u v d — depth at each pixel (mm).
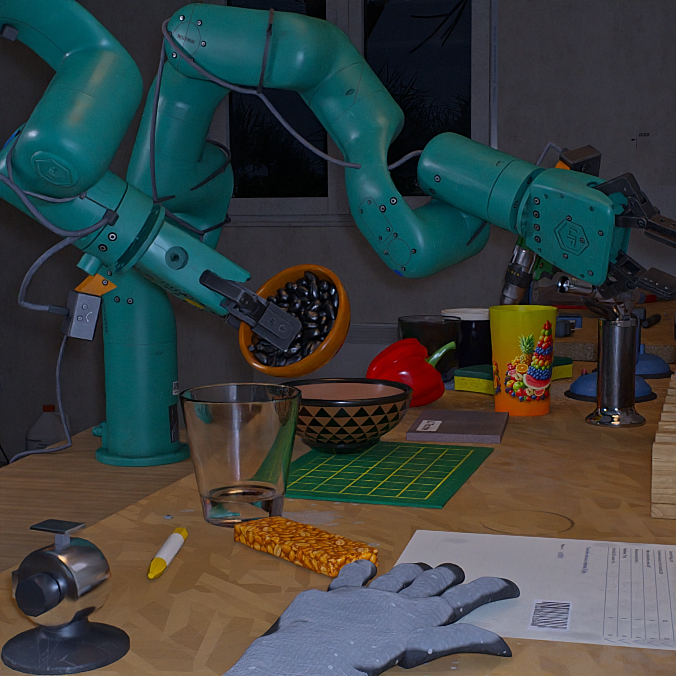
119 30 4650
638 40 4059
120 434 1514
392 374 1416
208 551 860
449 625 648
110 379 1515
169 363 1521
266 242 4561
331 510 971
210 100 1449
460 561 831
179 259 1065
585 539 882
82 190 988
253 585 783
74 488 1386
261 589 774
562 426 1323
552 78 4162
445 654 635
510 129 4227
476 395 1538
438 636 634
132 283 1481
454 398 1516
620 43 4078
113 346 1505
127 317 1491
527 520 936
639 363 1676
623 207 1180
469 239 1309
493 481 1067
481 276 4319
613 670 637
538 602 745
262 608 738
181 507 985
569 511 962
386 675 632
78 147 943
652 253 4123
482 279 4319
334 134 1347
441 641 632
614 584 778
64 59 1013
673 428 1022
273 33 1287
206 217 1567
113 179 1050
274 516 901
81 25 991
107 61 996
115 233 1043
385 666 616
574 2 4110
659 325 2185
